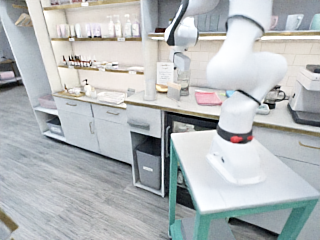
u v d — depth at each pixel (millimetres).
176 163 912
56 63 1938
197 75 1560
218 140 636
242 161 562
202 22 1387
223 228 998
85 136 2022
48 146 2340
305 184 562
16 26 1976
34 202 1542
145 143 1665
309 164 932
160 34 1339
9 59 4952
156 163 1453
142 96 1345
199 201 507
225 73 483
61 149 2275
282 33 1027
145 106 1223
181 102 1215
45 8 1695
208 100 1216
